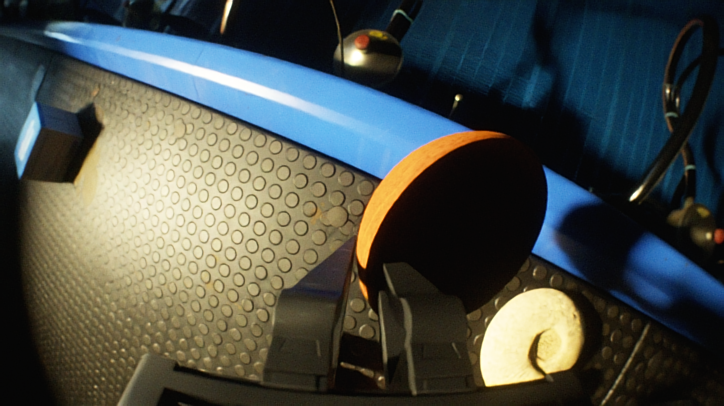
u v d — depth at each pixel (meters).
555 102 1.043
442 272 0.193
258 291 0.355
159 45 0.352
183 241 0.381
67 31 0.434
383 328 0.125
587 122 1.002
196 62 0.333
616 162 0.970
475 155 0.156
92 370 0.440
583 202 0.239
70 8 1.863
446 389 0.073
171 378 0.070
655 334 0.246
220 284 0.367
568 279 0.279
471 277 0.188
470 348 0.301
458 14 1.130
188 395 0.068
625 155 0.964
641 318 0.253
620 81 0.957
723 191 0.807
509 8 1.077
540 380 0.076
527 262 0.291
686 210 0.351
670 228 0.420
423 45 1.157
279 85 0.306
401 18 0.527
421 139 0.274
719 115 0.806
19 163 0.368
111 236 0.418
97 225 0.429
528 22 1.061
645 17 0.901
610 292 0.261
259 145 0.358
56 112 0.405
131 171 0.409
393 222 0.178
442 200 0.183
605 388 0.259
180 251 0.382
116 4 1.663
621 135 0.964
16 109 0.561
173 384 0.069
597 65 0.983
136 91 0.415
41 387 0.513
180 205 0.383
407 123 0.277
